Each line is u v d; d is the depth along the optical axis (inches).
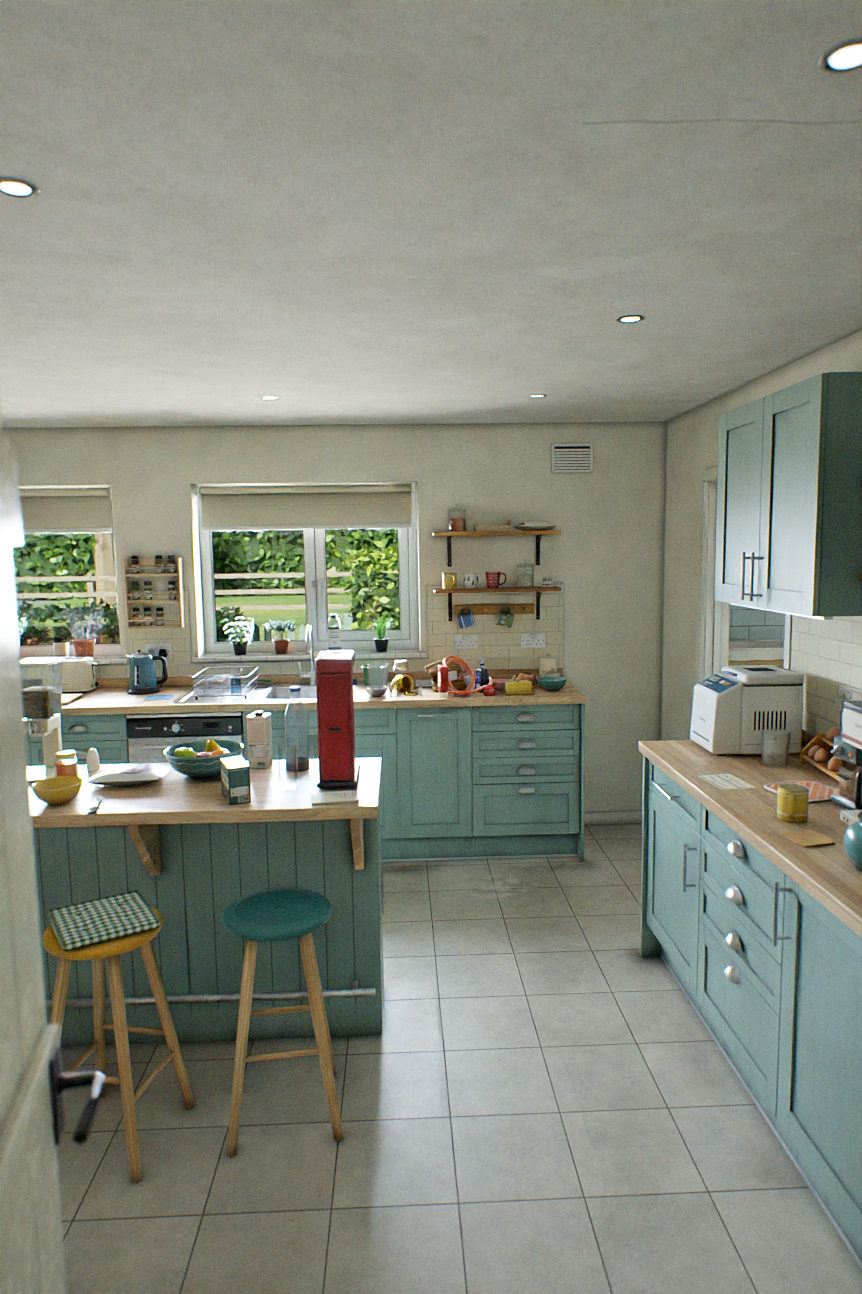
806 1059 82.05
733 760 118.98
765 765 116.06
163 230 72.01
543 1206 84.51
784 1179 87.60
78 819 99.14
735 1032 99.62
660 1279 75.92
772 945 88.43
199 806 101.38
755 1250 78.87
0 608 39.67
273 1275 76.96
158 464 186.21
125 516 187.28
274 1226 82.53
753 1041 94.50
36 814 99.25
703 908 108.75
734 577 122.45
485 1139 94.19
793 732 120.65
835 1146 76.80
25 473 185.29
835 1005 76.30
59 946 87.84
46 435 184.50
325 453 187.40
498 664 194.38
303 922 92.44
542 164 60.64
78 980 112.13
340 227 71.95
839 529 97.88
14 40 45.04
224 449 186.40
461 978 129.41
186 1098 99.63
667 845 123.82
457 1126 96.37
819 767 109.77
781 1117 87.10
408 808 174.40
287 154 58.51
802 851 83.62
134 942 89.00
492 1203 85.00
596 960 134.37
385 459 188.09
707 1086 102.78
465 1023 117.17
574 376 137.01
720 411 157.92
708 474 162.84
